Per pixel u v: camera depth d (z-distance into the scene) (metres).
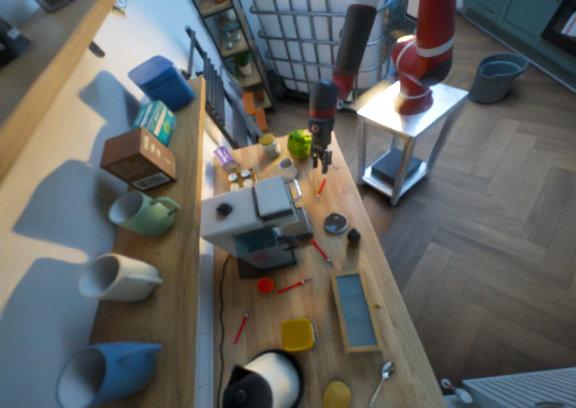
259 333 0.793
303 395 0.677
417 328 1.420
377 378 0.660
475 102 2.154
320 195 1.007
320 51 2.046
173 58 1.214
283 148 1.202
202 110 0.775
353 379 0.672
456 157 1.924
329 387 0.648
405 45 0.933
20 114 0.258
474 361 1.286
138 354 0.372
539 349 1.248
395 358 0.672
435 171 1.907
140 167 0.547
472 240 1.588
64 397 0.323
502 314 1.357
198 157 0.646
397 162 1.750
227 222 0.716
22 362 0.364
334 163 1.069
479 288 1.445
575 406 0.731
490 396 0.905
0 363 0.342
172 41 1.264
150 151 0.549
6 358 0.349
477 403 1.041
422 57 0.823
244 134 1.772
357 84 2.101
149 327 0.434
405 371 0.653
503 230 1.573
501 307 1.374
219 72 2.019
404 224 1.754
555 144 1.779
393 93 1.333
